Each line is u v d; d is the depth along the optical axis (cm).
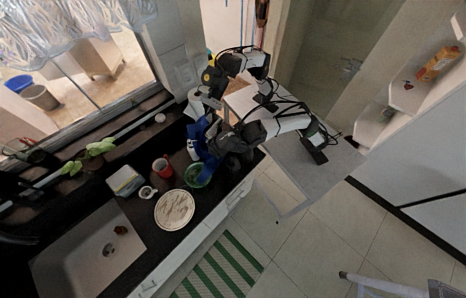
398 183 137.9
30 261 75.0
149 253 73.9
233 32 216.5
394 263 146.2
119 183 78.9
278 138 106.7
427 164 114.2
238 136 58.0
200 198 86.0
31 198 67.8
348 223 162.4
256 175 187.3
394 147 122.5
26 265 73.4
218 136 58.8
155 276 99.4
